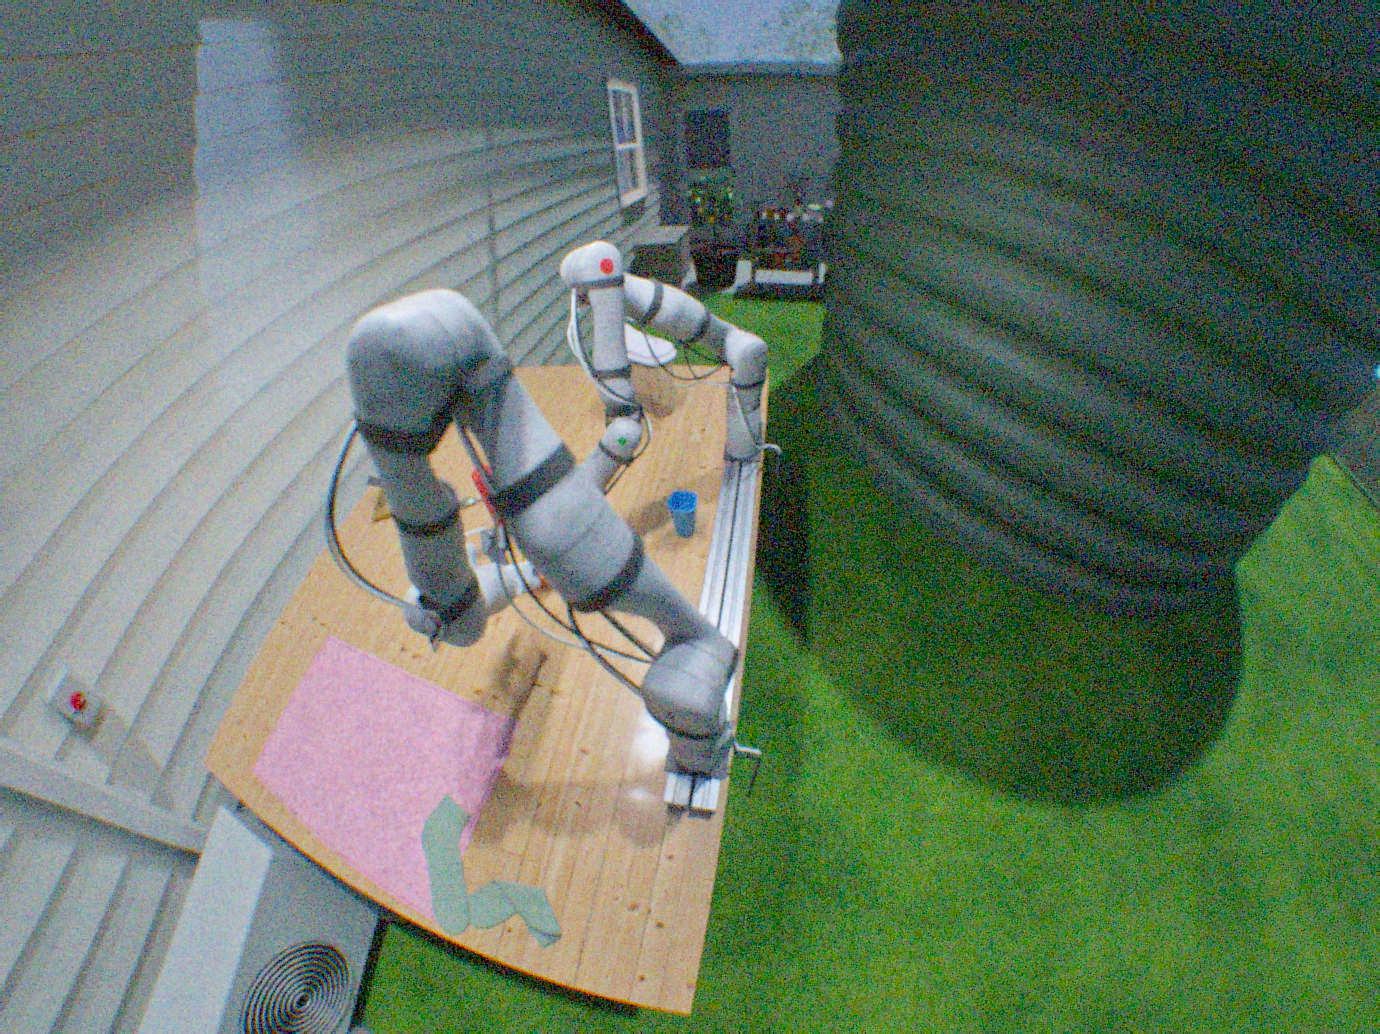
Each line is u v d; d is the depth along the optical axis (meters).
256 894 0.526
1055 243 0.972
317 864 0.737
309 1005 0.508
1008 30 0.670
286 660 0.863
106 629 0.493
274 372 1.004
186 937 0.377
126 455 0.559
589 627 0.924
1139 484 1.168
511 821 0.649
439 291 0.308
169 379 0.657
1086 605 1.571
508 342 2.336
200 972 0.334
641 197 4.130
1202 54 0.313
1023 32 0.640
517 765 0.722
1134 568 1.334
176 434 0.705
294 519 1.147
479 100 1.589
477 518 1.175
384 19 0.868
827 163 4.921
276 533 1.078
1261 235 0.455
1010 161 0.940
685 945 0.505
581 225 3.010
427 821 0.630
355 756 0.709
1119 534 1.326
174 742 0.635
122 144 0.319
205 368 0.762
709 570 0.959
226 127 0.562
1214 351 0.752
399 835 0.609
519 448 0.358
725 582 0.983
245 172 0.688
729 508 1.081
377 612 0.968
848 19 1.203
